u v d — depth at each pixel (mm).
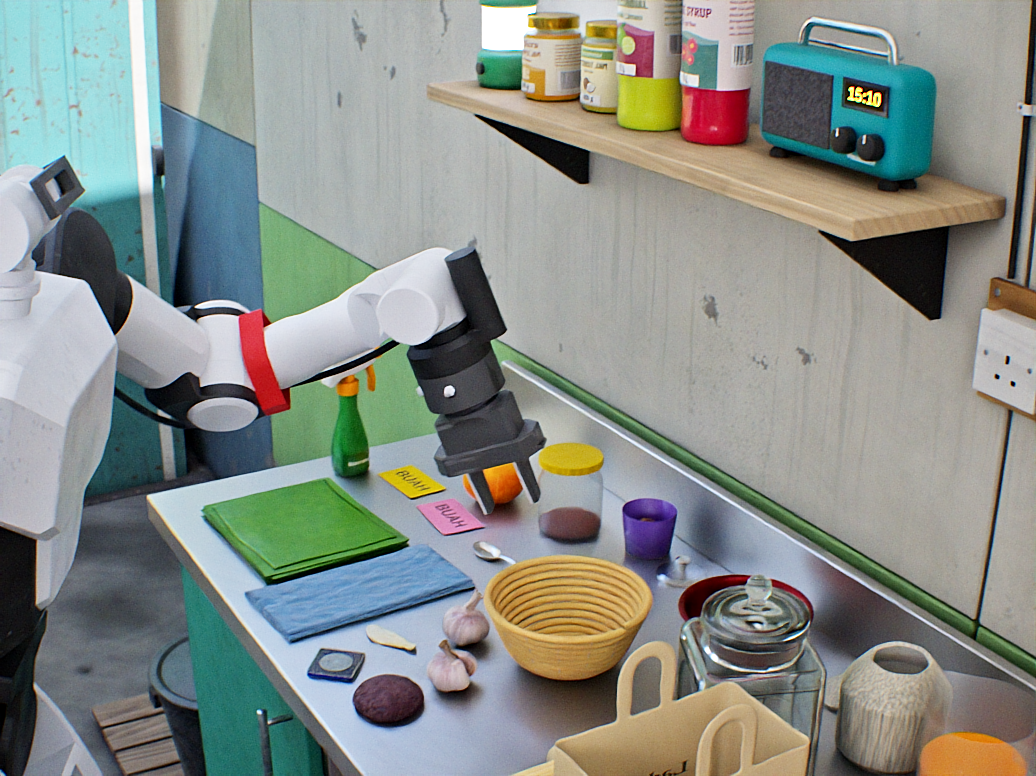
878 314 1573
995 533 1468
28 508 1066
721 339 1845
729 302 1815
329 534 1918
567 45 1790
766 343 1764
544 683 1605
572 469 1892
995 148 1369
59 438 1069
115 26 3533
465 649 1674
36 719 1359
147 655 3157
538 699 1574
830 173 1445
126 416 3912
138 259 3781
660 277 1940
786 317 1719
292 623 1706
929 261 1450
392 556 1874
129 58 3581
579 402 2136
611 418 2120
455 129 2382
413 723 1530
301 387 3277
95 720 2862
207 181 3636
